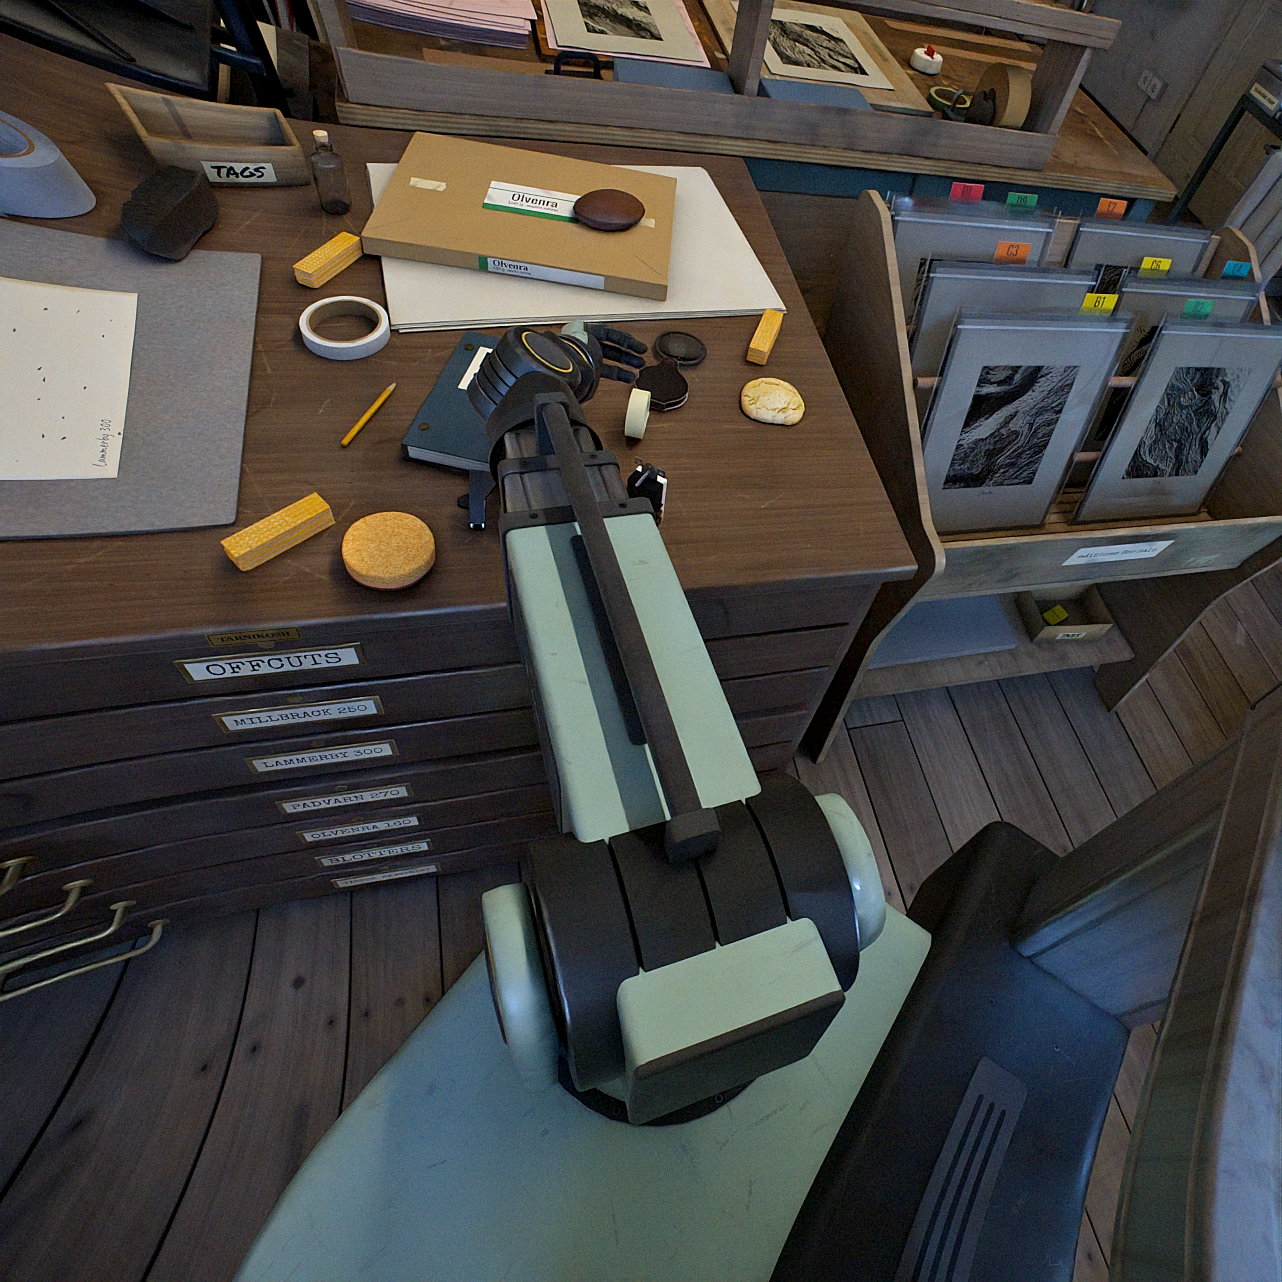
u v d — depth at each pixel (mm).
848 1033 507
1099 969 513
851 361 1415
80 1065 1230
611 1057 338
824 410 1081
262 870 1161
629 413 926
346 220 1085
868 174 1644
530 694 496
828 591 966
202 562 742
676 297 1138
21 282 882
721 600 917
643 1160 443
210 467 798
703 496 938
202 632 705
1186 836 399
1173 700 2109
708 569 876
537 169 1204
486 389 656
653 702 398
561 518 513
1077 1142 490
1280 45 3556
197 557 744
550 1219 420
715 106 1421
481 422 893
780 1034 346
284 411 869
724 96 1411
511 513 508
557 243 1105
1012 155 1661
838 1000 347
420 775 1056
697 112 1421
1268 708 388
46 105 1064
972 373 1255
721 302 1156
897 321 1257
